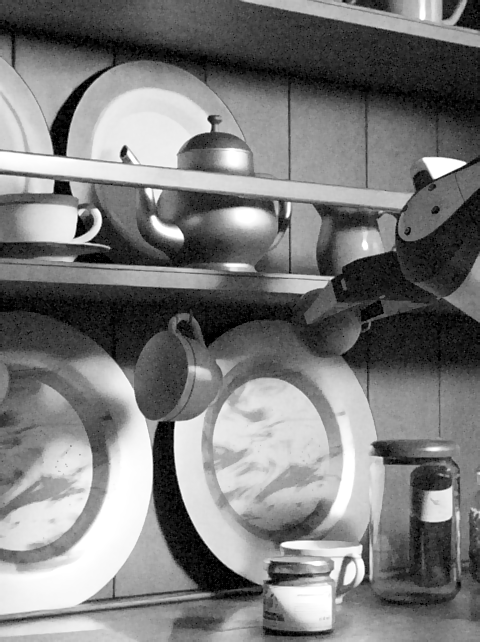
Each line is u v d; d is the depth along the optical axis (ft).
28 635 4.796
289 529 6.150
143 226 5.211
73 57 5.695
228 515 5.923
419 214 4.152
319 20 5.410
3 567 5.286
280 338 6.207
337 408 6.357
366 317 5.180
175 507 5.914
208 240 5.250
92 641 4.679
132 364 5.812
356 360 6.529
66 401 5.597
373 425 6.452
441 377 6.846
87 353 5.621
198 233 5.244
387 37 5.678
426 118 6.843
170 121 5.932
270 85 6.284
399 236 4.203
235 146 5.354
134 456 5.682
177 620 5.196
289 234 6.330
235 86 6.169
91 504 5.581
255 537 5.992
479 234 4.072
